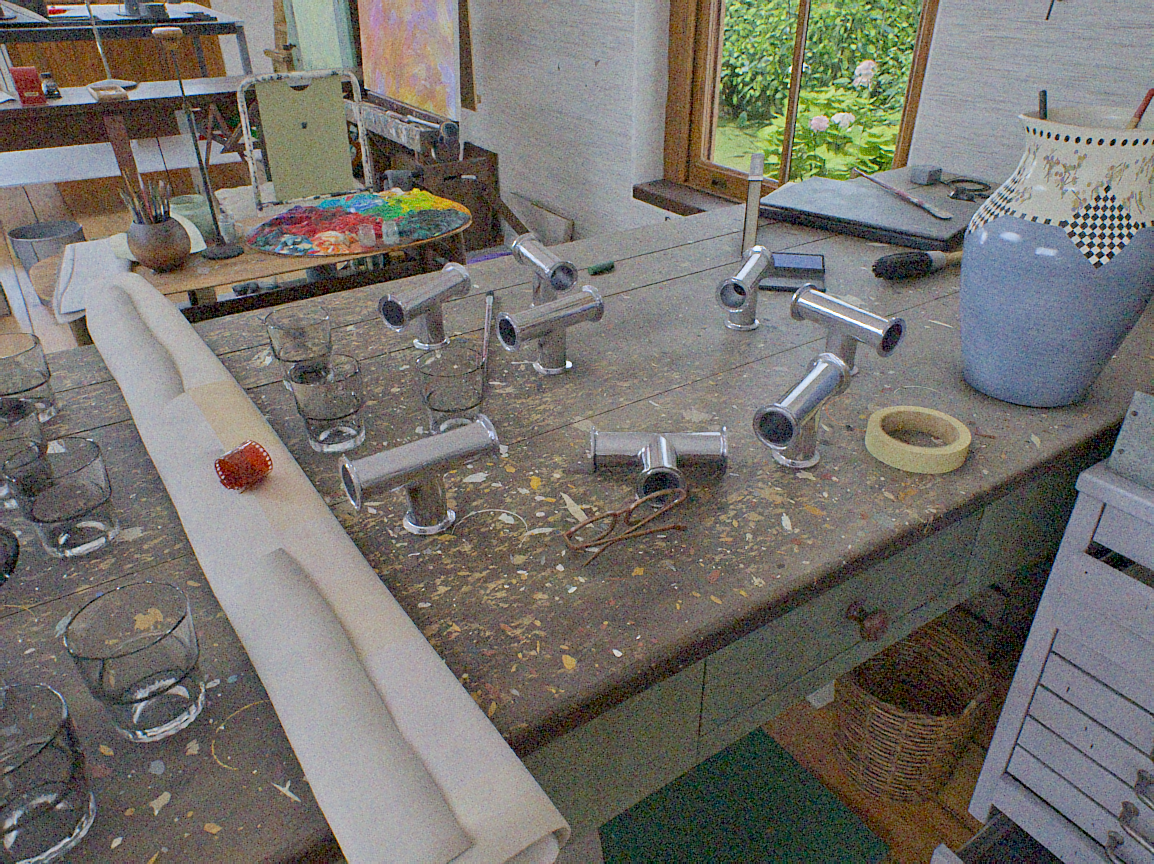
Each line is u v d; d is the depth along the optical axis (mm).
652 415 998
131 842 539
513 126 3609
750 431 964
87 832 546
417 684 597
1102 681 1018
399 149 3403
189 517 787
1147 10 1592
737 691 802
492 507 842
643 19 2768
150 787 573
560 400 1032
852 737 1386
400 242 2211
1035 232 898
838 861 1302
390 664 614
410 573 756
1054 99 1766
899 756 1331
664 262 1458
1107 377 1068
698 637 688
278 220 2343
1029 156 920
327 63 4206
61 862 530
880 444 901
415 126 2903
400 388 1064
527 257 1260
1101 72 1682
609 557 771
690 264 1447
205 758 591
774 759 1462
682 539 794
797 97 2526
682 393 1045
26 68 2950
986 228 945
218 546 744
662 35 2833
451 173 2995
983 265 950
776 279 1370
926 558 908
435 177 2968
